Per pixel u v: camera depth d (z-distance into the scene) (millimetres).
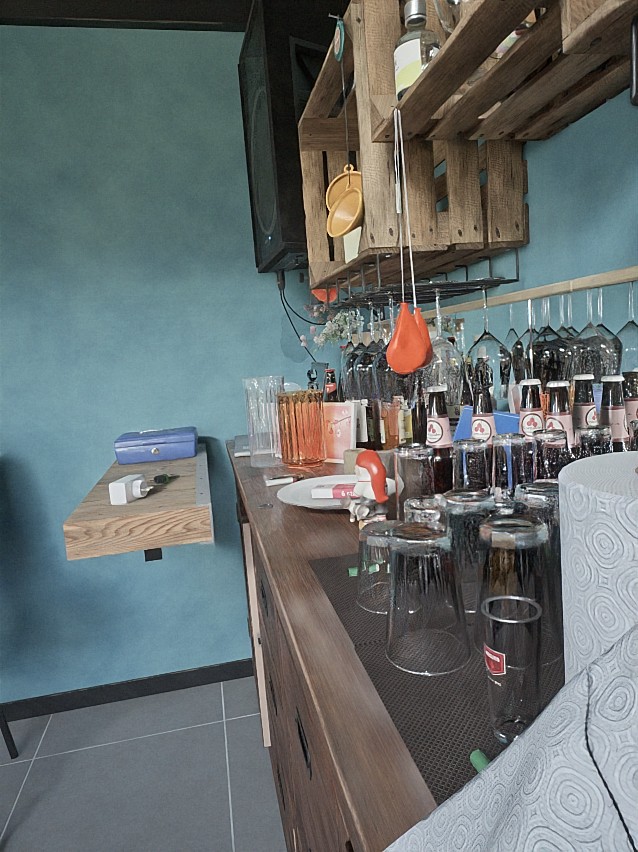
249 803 1558
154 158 1918
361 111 927
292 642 593
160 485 1427
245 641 2163
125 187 1910
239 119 1959
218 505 2087
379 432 1638
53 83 1835
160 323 1979
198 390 2028
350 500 918
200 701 2039
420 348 784
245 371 2054
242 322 2034
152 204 1932
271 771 1670
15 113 1823
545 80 714
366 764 405
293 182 1551
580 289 874
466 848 252
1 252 1857
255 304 2036
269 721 1462
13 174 1840
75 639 2036
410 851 295
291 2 1517
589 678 238
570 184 890
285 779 1154
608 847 186
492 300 1127
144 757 1774
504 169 986
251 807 1543
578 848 188
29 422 1929
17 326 1890
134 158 1906
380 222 953
